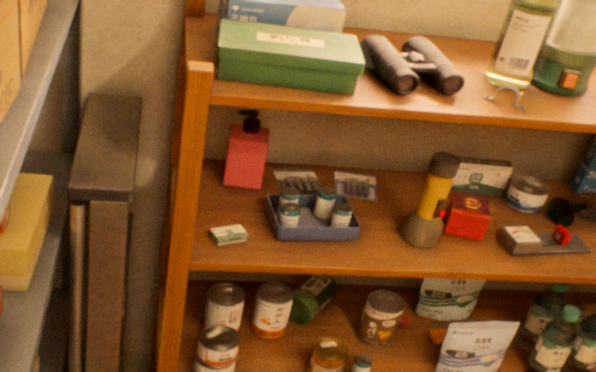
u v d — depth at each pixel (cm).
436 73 133.2
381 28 162.7
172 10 154.8
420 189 175.6
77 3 136.5
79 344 148.9
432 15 162.5
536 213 173.8
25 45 100.8
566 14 136.3
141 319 203.1
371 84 133.1
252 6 133.9
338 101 124.6
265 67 123.9
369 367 168.8
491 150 185.0
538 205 172.6
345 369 173.9
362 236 155.0
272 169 173.6
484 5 162.6
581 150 188.5
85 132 144.1
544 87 142.3
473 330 170.8
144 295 198.4
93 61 159.0
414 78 129.5
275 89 125.1
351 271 145.3
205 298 188.4
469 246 157.6
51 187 137.1
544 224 170.0
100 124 147.8
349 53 127.0
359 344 182.0
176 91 161.4
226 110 169.6
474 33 166.2
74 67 151.7
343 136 177.4
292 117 172.8
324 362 165.2
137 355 210.8
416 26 163.5
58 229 138.5
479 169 174.2
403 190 174.0
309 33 132.8
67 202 146.4
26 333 114.7
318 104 123.1
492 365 176.3
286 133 175.0
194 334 176.7
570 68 139.2
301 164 180.5
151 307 201.1
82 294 142.0
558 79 140.8
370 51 135.8
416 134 179.6
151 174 177.0
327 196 154.6
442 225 154.2
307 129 175.1
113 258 137.3
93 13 153.1
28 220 124.8
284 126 173.9
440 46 156.6
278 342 178.5
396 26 162.9
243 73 124.3
